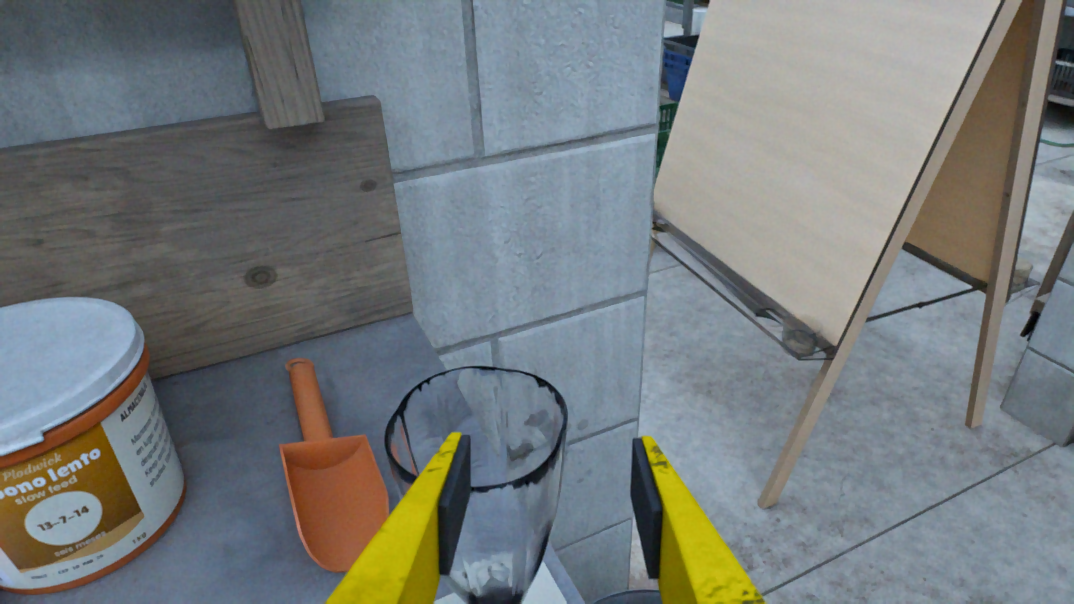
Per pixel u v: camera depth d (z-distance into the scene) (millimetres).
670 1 6387
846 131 1322
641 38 648
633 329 836
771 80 1499
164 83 494
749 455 1689
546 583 393
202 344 566
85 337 394
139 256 512
